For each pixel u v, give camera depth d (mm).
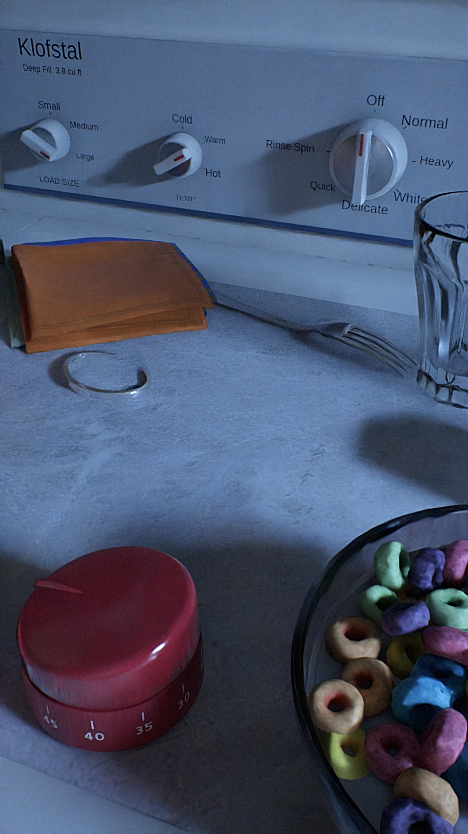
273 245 651
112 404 440
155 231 687
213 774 258
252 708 278
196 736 269
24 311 502
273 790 253
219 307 539
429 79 535
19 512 365
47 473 389
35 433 417
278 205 627
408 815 195
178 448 406
